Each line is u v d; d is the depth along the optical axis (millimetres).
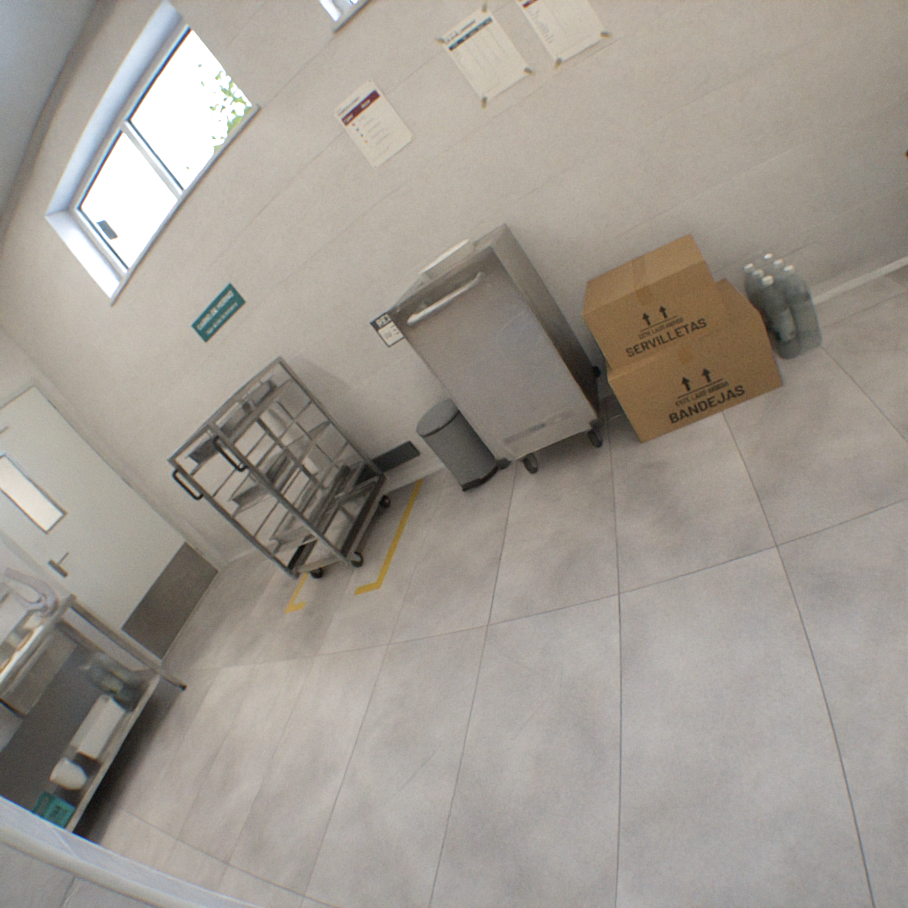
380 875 969
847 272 1552
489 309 1528
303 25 1383
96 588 2713
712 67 1256
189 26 1401
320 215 1865
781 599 959
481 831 947
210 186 1840
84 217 2216
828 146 1303
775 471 1235
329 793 1277
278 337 2285
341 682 1683
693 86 1312
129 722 2050
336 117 1594
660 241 1682
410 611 1787
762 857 604
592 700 1073
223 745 1771
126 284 2234
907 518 869
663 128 1426
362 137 1633
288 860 1133
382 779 1223
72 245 2161
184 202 1902
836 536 971
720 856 646
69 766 1773
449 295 1461
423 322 1601
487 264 1436
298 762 1458
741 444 1398
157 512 3313
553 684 1176
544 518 1743
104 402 2853
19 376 2656
